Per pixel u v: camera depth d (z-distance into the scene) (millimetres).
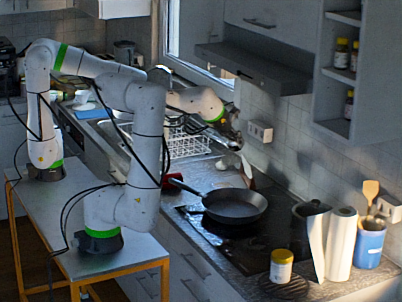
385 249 2310
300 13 1993
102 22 4740
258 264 2242
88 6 3960
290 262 2087
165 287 2329
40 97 2498
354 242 2227
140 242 2353
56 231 2403
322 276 2140
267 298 2054
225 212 2604
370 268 2223
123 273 2208
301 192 2767
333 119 2060
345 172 2466
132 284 3270
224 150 3276
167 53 3951
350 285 2129
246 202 2696
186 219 2550
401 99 1909
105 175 3381
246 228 2491
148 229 2139
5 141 4104
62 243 2320
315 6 1917
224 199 2711
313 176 2667
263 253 2314
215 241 2389
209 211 2511
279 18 2104
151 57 4057
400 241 2228
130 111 2099
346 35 1970
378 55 1795
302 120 2676
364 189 2242
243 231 2467
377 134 1910
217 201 2695
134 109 2061
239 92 3125
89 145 3572
